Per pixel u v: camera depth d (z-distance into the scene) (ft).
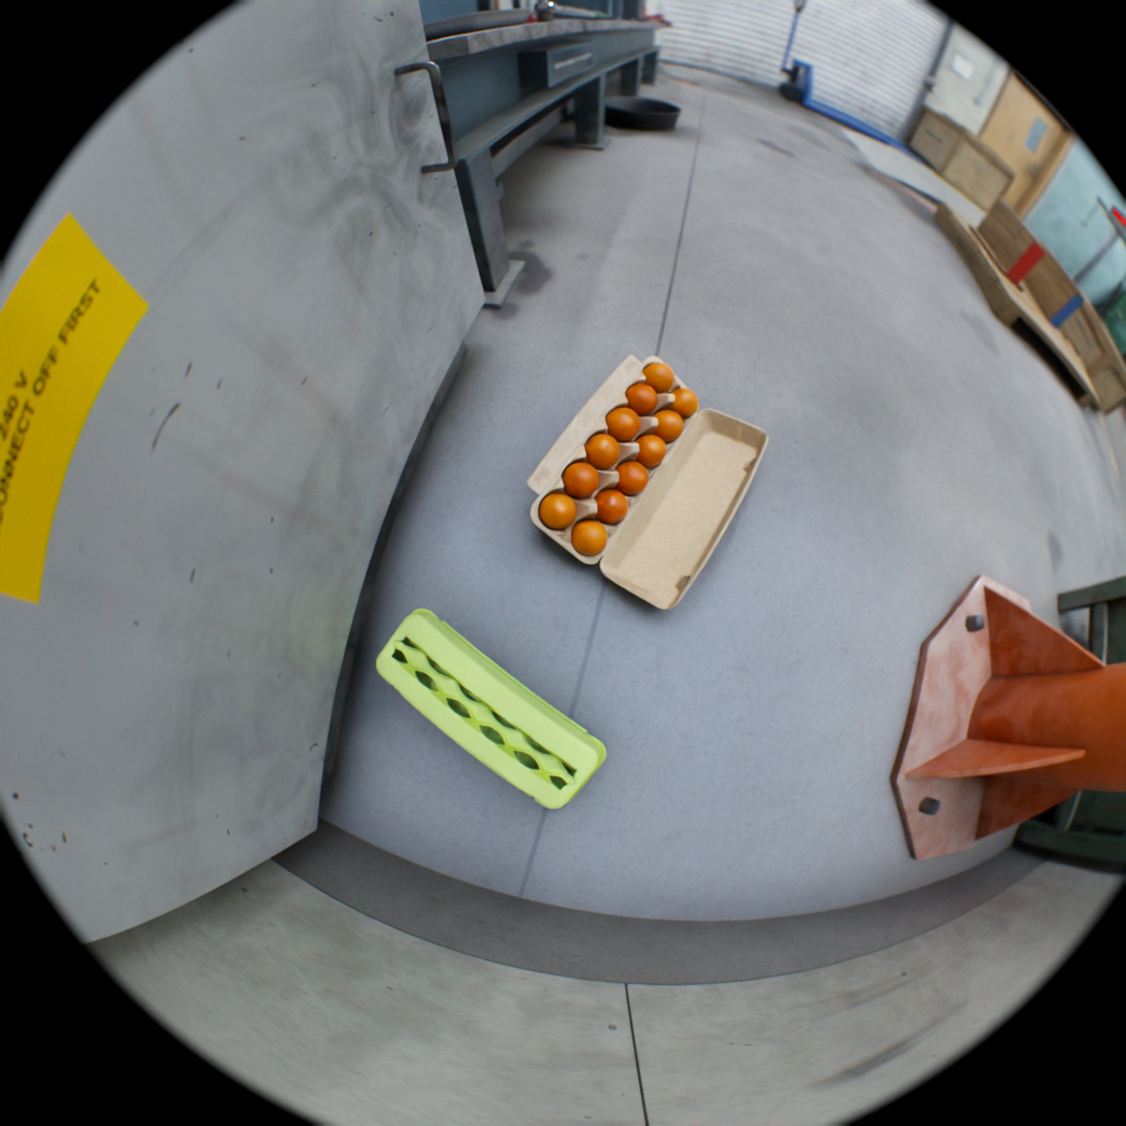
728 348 2.009
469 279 1.416
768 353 2.010
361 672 1.578
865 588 1.673
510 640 1.626
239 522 0.688
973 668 1.477
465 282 1.395
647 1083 0.284
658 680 1.585
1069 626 1.542
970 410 1.997
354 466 1.109
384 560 1.707
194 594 0.572
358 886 1.014
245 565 0.729
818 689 1.559
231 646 0.698
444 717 1.329
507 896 1.303
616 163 2.651
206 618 0.612
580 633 1.634
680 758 1.499
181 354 0.408
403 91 0.504
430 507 1.769
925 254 2.599
